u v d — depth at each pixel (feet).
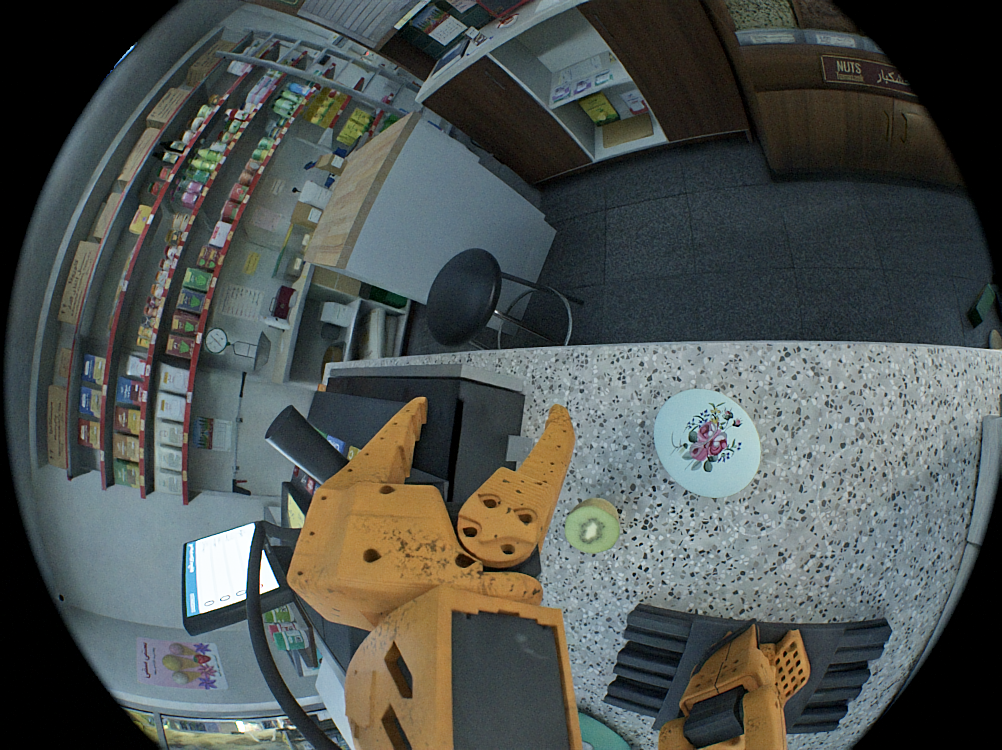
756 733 0.185
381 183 3.224
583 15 1.952
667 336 3.837
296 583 0.207
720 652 0.475
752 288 3.150
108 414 2.960
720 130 3.087
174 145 3.046
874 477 0.487
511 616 0.177
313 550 0.234
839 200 2.248
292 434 0.693
